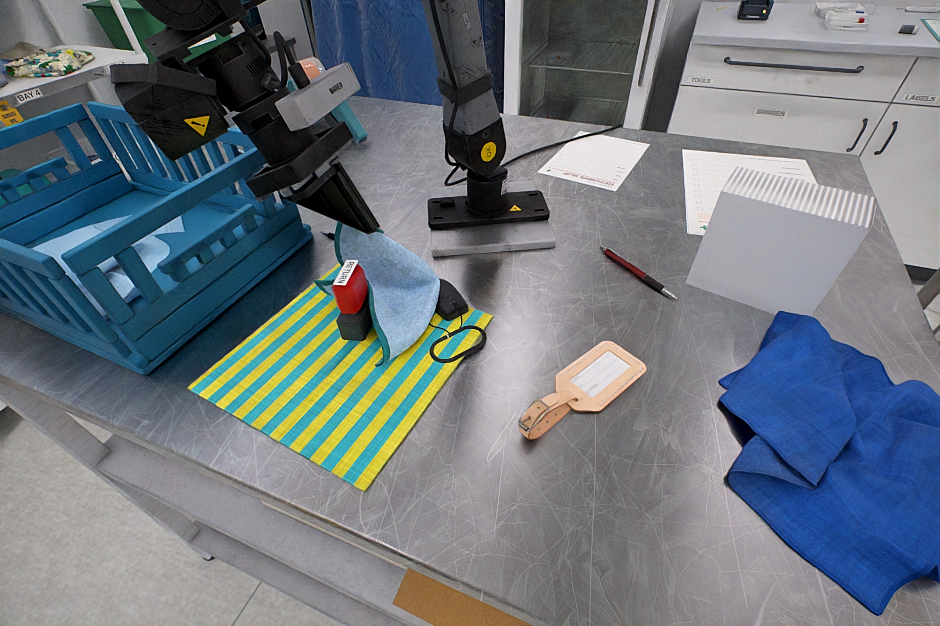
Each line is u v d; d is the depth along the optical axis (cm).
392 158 90.2
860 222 45.6
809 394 44.1
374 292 54.0
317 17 220.3
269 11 261.3
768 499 39.4
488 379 49.9
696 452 42.9
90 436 86.7
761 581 35.1
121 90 38.4
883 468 40.9
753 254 53.0
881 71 156.5
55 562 127.6
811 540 36.6
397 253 52.9
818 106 169.2
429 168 86.6
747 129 182.6
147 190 79.9
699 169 82.7
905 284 58.9
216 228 54.9
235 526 79.8
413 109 109.0
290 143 44.0
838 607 33.8
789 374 46.2
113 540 131.4
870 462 41.6
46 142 181.5
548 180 81.8
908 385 45.1
